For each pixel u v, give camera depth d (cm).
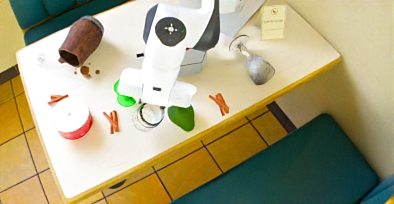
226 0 129.9
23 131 189.5
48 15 185.4
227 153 183.8
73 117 101.8
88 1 195.0
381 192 98.1
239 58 122.9
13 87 207.6
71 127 99.8
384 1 92.0
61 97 110.9
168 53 69.6
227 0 129.9
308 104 161.6
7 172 173.8
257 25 132.7
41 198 166.7
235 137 189.2
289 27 132.6
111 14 136.1
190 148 185.3
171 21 69.6
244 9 136.0
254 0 139.5
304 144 135.8
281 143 136.2
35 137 187.3
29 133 188.7
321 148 134.7
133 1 140.6
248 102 112.4
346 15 112.6
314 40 129.0
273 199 123.0
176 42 68.5
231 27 129.9
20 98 202.6
